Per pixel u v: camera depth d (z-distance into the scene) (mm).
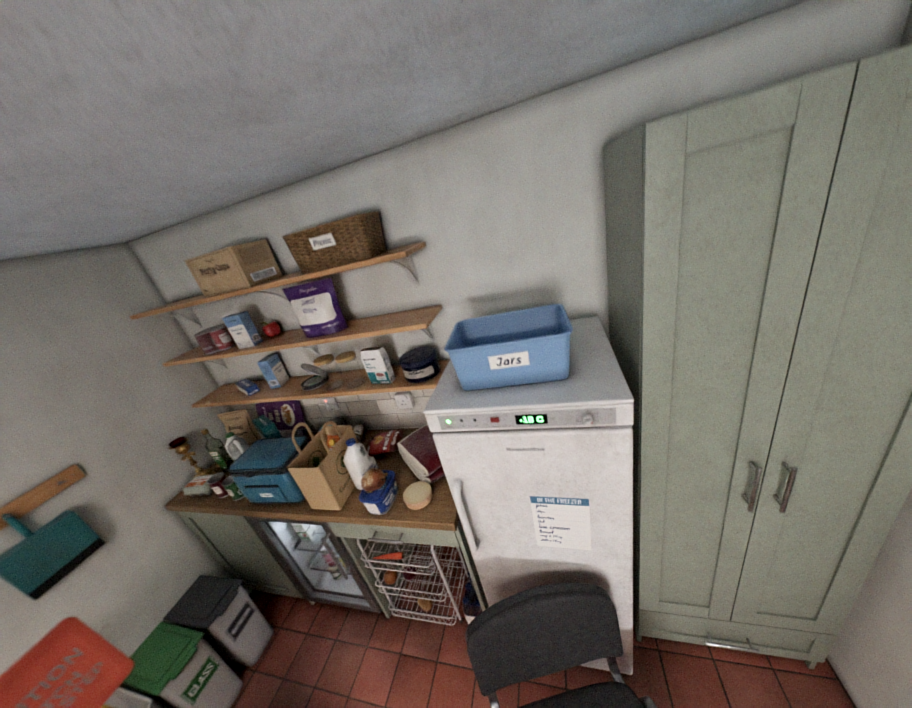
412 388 1423
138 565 1631
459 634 1676
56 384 1429
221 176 971
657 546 1150
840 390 778
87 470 1493
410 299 1481
